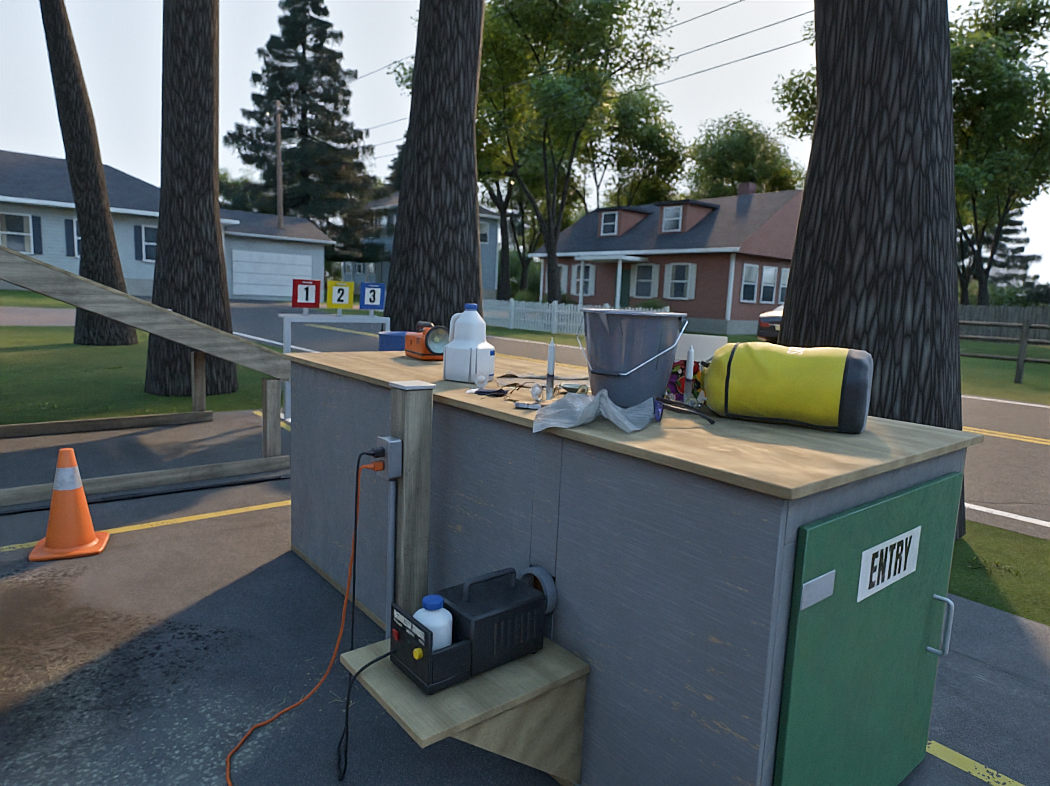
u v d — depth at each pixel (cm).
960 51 3147.7
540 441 168.6
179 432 543.4
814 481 118.9
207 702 196.6
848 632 138.4
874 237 344.6
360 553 254.3
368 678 149.0
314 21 4239.3
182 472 408.0
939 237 342.8
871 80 345.4
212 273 718.9
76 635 230.2
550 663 158.4
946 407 346.6
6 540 309.2
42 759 171.0
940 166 343.5
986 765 184.8
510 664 157.2
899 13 338.1
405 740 183.7
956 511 171.2
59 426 522.4
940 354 342.4
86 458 453.8
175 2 650.6
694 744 136.1
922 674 171.1
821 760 138.2
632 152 4355.0
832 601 131.6
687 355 198.1
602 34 2321.0
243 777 167.5
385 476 189.3
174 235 699.5
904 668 162.2
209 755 174.8
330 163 4376.3
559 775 158.4
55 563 286.8
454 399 193.0
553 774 157.0
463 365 227.6
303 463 295.0
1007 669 235.6
